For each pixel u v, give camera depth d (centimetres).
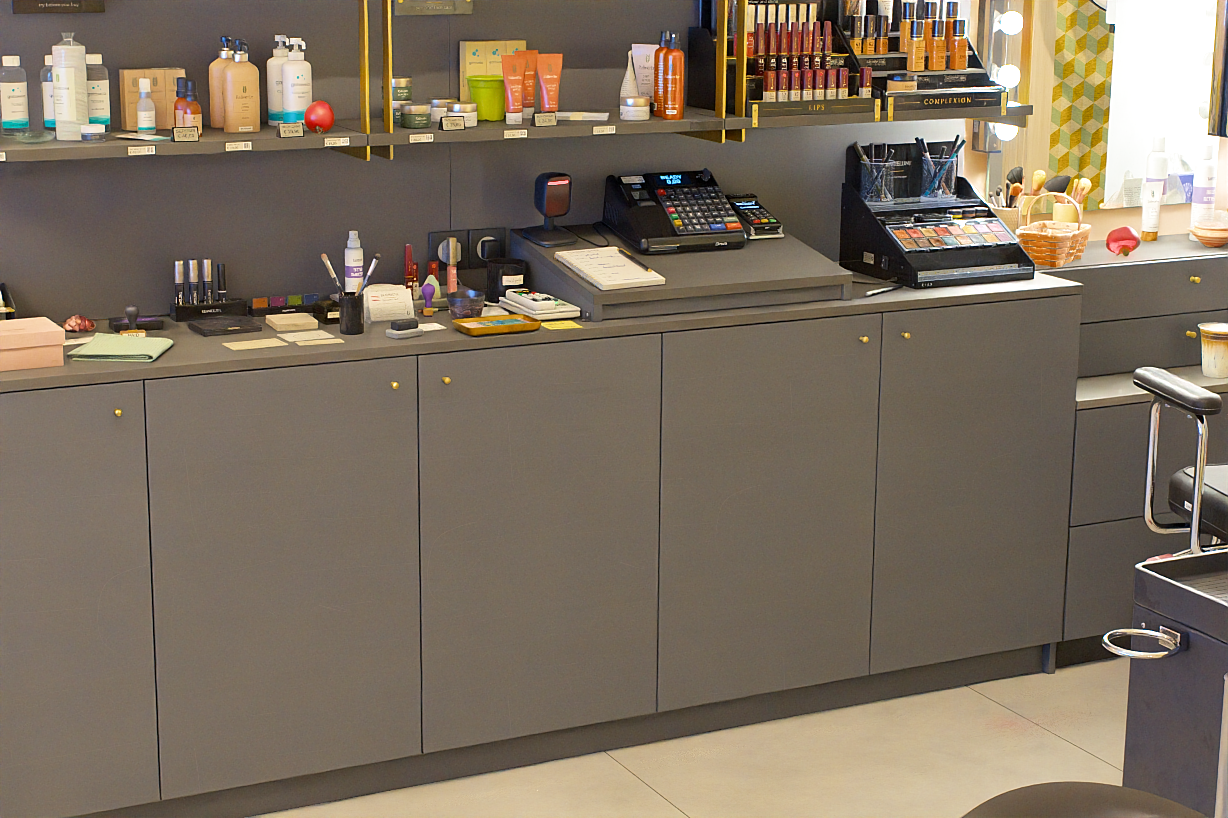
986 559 483.2
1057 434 484.8
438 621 425.3
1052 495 487.8
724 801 429.9
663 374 436.4
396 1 441.2
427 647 425.4
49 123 407.2
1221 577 307.4
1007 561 486.0
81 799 400.1
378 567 417.1
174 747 406.1
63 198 421.6
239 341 411.4
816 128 494.0
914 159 499.4
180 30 424.9
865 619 471.7
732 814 423.9
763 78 458.5
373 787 431.6
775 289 449.7
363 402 408.6
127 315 410.6
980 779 441.8
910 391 464.4
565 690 441.5
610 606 442.2
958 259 480.7
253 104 417.5
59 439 384.3
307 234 445.2
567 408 428.3
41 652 390.9
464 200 459.1
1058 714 476.9
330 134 416.4
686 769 445.2
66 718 395.5
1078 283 479.9
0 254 418.5
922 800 431.4
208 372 393.7
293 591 410.3
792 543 459.0
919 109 472.1
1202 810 294.0
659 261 453.4
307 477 406.7
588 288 434.2
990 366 472.6
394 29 444.4
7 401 378.8
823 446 457.4
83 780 399.5
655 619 447.6
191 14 425.2
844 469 461.0
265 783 420.9
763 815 423.6
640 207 461.0
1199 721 292.8
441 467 418.7
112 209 426.3
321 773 425.9
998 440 477.8
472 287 464.1
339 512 411.1
